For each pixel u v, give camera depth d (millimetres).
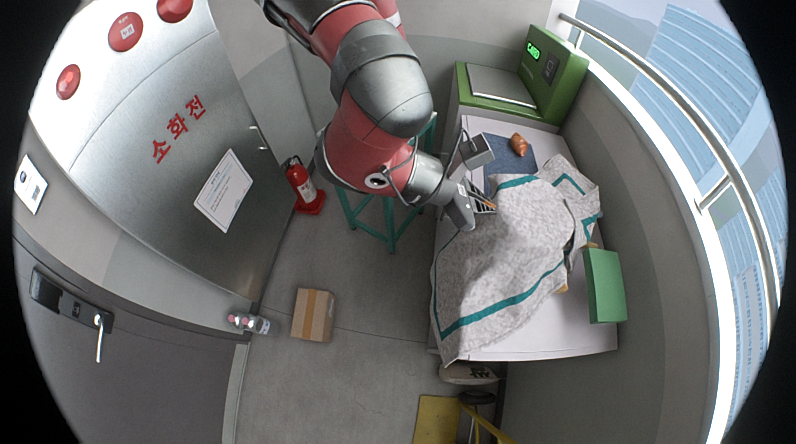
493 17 804
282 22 150
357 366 1073
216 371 778
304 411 918
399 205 1603
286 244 1448
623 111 396
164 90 334
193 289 706
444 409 937
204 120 525
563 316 413
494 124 758
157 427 294
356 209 1425
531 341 392
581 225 432
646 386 213
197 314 716
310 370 1047
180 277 636
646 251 338
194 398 577
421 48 1045
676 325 198
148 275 475
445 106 1360
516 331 403
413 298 1272
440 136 1584
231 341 935
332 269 1362
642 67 304
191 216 547
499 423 820
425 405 953
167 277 567
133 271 407
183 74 377
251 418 846
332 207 1600
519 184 458
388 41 148
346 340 1146
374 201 1622
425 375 1048
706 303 132
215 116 567
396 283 1319
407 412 941
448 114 1258
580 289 442
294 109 1330
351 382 1025
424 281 1324
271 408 903
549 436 453
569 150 705
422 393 996
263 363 1042
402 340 1150
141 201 347
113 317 281
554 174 551
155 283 505
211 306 812
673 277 239
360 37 141
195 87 442
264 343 1106
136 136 291
